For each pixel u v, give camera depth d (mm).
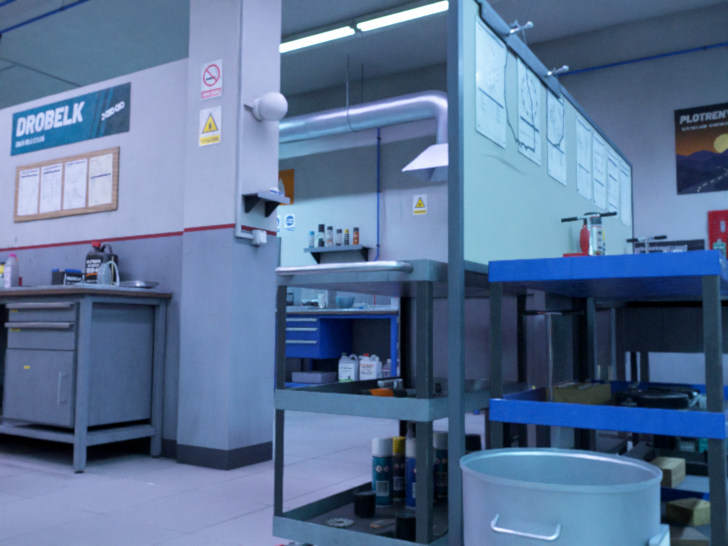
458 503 1535
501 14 5674
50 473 3269
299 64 6780
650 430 1417
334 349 6694
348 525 1843
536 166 2128
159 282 3707
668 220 5529
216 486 3028
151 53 6538
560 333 2515
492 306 1620
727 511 1350
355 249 7061
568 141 2465
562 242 2348
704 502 1957
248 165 3579
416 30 5990
